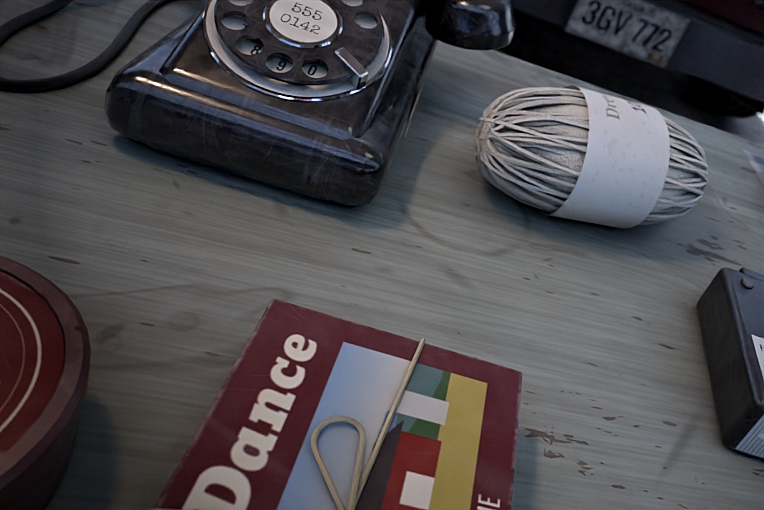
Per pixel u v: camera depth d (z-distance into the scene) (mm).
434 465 227
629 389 339
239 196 337
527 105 393
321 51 348
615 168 398
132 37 409
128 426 228
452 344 316
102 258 277
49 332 203
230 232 316
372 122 359
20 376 189
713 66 1988
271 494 198
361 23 377
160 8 449
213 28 339
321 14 359
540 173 390
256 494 197
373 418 232
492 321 339
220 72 330
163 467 222
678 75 3321
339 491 207
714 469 319
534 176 390
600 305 384
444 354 267
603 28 1868
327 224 347
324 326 255
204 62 330
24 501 183
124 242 287
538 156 386
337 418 223
